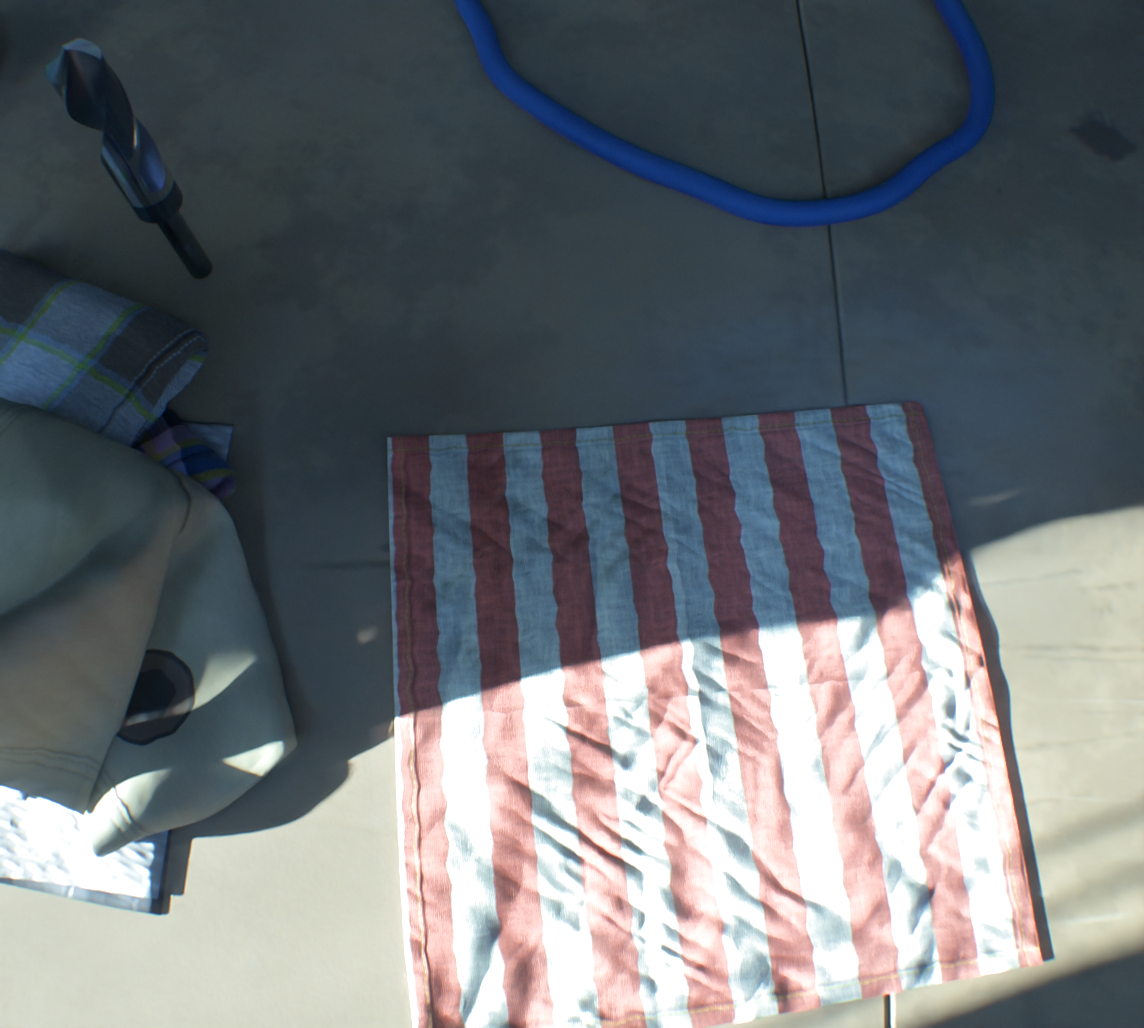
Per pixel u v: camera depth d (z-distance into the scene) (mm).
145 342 426
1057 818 372
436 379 444
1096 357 442
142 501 374
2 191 489
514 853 371
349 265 466
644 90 500
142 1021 352
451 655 398
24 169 494
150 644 390
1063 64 507
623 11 520
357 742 388
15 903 367
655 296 457
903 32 515
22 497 379
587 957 358
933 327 448
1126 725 383
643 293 457
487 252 467
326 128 495
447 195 479
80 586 335
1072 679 391
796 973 354
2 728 323
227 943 363
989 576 407
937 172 480
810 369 442
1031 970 352
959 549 411
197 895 369
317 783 383
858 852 369
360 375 445
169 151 493
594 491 422
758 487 421
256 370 447
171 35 524
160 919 366
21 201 486
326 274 464
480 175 483
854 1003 351
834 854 369
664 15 519
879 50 509
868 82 501
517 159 485
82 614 333
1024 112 495
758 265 461
